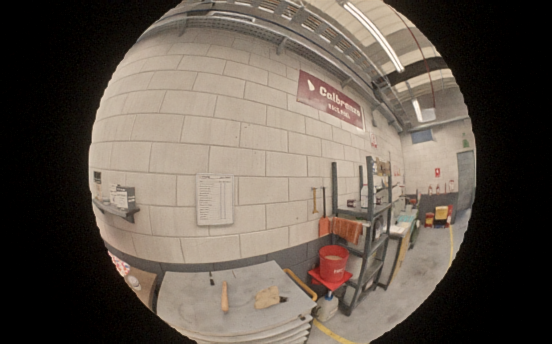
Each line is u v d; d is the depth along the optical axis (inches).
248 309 14.24
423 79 67.76
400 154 120.86
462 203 57.15
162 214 22.16
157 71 21.40
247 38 37.22
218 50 31.43
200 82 28.82
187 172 26.45
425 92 84.03
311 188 43.97
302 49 44.01
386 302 27.18
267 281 22.88
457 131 51.63
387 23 31.62
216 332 6.96
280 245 36.20
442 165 78.40
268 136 37.96
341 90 63.15
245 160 33.88
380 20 32.49
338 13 41.46
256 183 34.77
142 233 18.24
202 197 27.36
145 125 21.08
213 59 30.68
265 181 36.12
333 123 54.49
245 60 36.22
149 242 18.76
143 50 14.97
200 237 26.11
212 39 30.13
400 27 26.91
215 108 30.94
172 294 11.65
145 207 19.99
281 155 39.53
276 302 16.09
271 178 37.12
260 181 35.39
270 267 28.42
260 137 36.66
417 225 85.72
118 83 11.64
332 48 70.40
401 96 111.74
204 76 29.39
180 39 23.67
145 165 21.05
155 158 22.56
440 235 53.42
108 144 13.49
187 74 26.75
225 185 30.39
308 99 47.88
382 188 59.83
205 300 13.99
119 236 12.80
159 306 5.79
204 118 29.29
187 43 25.48
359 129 67.00
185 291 14.33
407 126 115.03
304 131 45.20
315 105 49.42
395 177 99.08
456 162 58.13
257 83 37.92
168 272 17.73
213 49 30.53
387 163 43.34
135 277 9.18
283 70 43.83
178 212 24.31
